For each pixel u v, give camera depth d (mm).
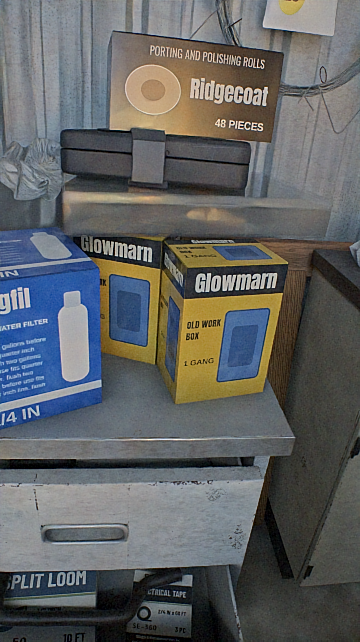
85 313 425
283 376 1174
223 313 454
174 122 491
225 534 505
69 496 450
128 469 467
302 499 1096
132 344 562
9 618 530
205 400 505
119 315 548
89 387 469
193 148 473
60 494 447
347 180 1021
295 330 1126
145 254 500
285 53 886
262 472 526
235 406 499
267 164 998
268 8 788
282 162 988
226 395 513
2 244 451
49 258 422
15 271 387
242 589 1178
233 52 469
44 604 571
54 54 843
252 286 449
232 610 515
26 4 796
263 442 458
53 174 616
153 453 451
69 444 435
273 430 466
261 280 449
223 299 446
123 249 505
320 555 1034
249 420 478
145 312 534
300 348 1140
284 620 1106
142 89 469
